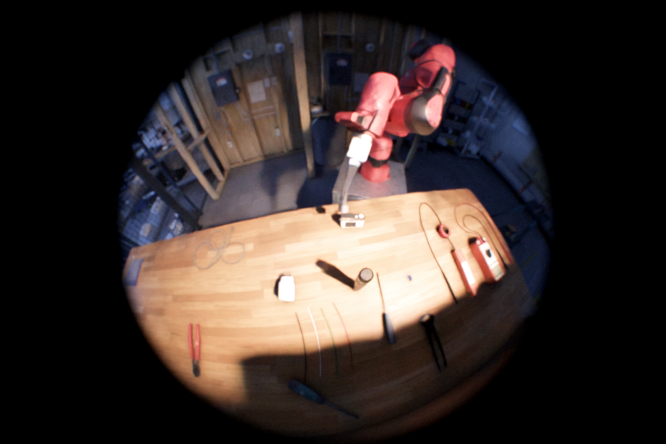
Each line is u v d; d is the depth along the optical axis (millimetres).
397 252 480
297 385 249
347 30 963
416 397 234
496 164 2441
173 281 385
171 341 268
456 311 361
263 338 331
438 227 535
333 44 1109
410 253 477
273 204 1760
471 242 496
